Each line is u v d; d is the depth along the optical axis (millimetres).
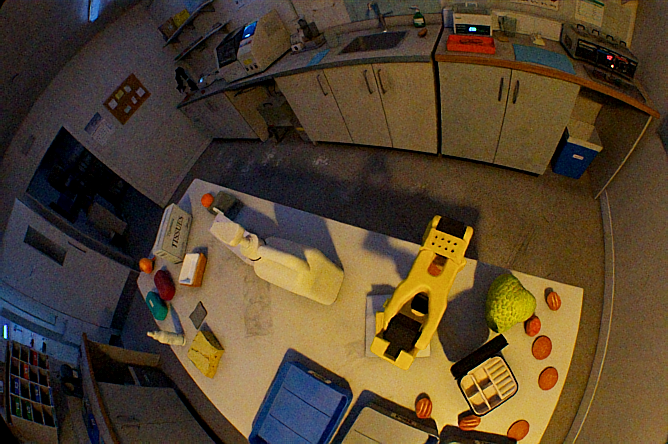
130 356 1259
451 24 1087
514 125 1048
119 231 3070
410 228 1485
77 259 1439
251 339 509
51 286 1055
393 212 1590
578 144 944
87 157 3412
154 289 742
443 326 395
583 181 1127
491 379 287
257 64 1542
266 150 2563
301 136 2304
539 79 738
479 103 1066
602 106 861
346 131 1839
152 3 1507
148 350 1644
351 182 1859
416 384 352
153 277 783
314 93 1585
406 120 1456
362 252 541
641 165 531
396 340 213
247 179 2395
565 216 1096
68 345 1916
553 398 221
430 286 228
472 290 410
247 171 2478
